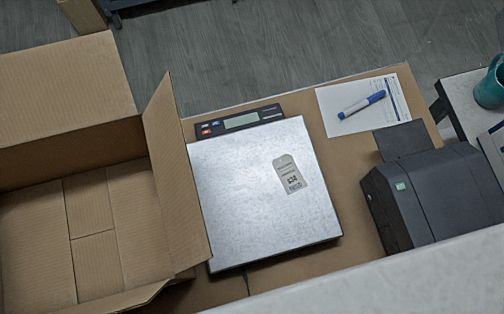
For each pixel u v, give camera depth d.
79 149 0.769
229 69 1.996
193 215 0.541
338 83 0.964
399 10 2.102
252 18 2.088
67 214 0.859
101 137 0.746
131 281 0.815
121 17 2.089
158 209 0.859
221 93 1.954
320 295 0.153
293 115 0.938
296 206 0.818
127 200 0.865
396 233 0.741
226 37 2.053
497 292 0.153
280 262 0.833
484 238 0.159
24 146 0.696
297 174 0.838
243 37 2.053
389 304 0.152
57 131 0.687
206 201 0.821
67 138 0.712
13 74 0.658
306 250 0.841
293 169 0.842
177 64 2.004
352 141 0.917
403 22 2.079
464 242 0.159
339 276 0.155
